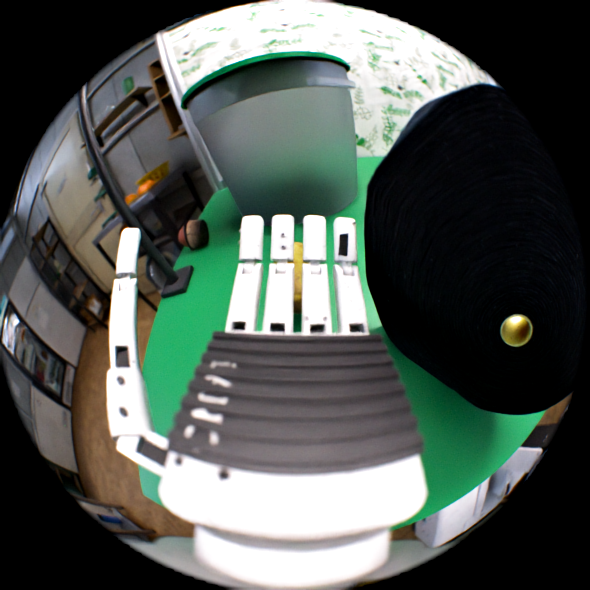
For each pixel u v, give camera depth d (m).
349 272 0.119
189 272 0.329
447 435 0.109
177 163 0.876
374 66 0.231
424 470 0.095
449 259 0.079
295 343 0.079
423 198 0.070
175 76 0.194
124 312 0.071
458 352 0.107
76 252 1.014
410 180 0.068
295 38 0.148
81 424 0.786
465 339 0.095
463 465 0.075
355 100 0.385
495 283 0.058
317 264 0.121
